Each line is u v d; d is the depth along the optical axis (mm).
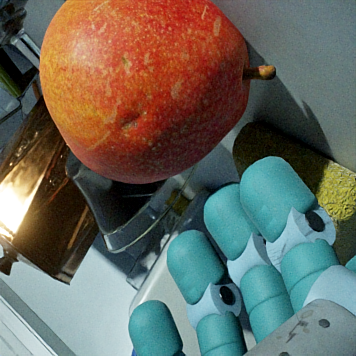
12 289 741
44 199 364
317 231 145
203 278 179
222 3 175
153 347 176
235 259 174
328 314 95
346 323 93
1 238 355
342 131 189
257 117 230
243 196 158
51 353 605
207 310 177
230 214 172
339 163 212
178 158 166
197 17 158
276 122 221
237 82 166
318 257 139
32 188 363
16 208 360
